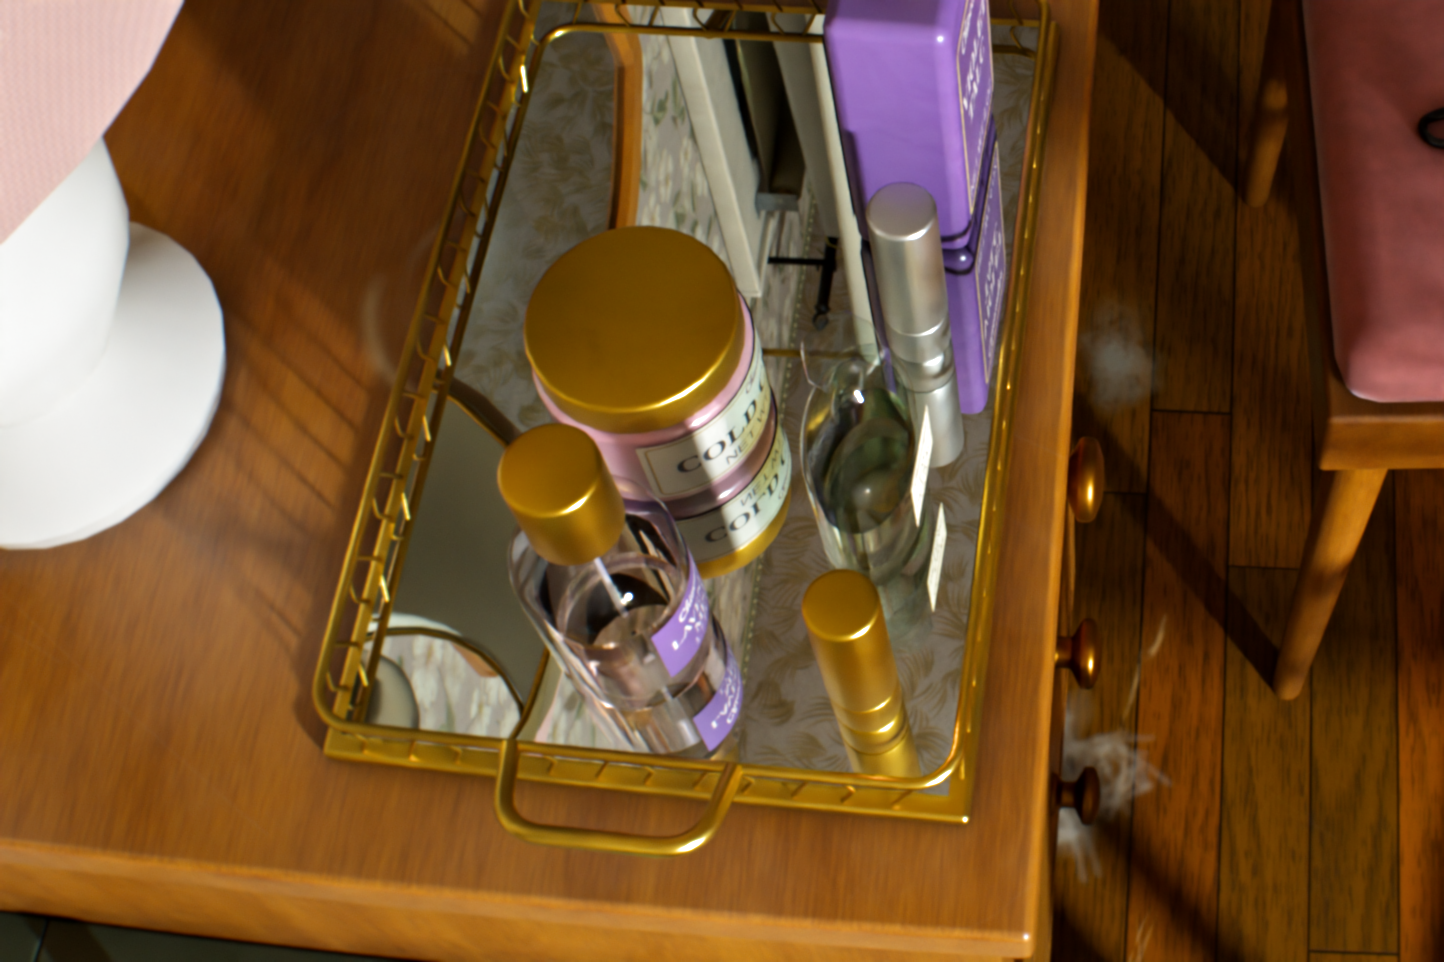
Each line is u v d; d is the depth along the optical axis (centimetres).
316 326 61.1
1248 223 151.4
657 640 50.7
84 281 51.6
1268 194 151.9
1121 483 140.4
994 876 52.3
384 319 61.3
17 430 56.0
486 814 53.1
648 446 53.8
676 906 51.9
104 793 53.3
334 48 66.9
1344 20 104.2
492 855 52.5
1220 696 132.2
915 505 53.8
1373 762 129.7
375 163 64.3
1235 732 130.9
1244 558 137.3
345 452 58.9
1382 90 101.6
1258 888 125.5
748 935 52.9
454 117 65.2
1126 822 127.9
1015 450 58.8
